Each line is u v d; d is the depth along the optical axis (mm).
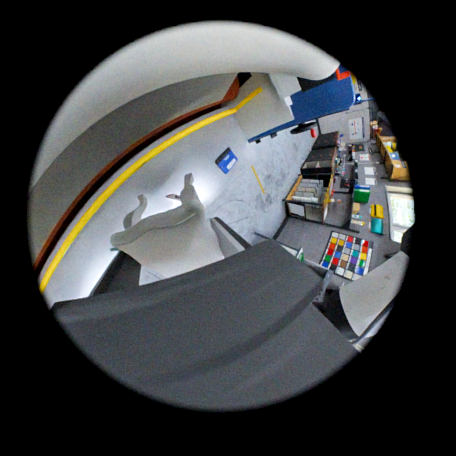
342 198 1844
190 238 65
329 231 1656
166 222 54
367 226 1176
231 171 462
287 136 2096
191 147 355
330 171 1999
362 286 86
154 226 53
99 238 253
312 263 1236
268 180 1951
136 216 72
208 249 78
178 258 76
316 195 1919
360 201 1468
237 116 401
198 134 356
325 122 2977
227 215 1607
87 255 233
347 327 75
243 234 1861
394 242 727
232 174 468
